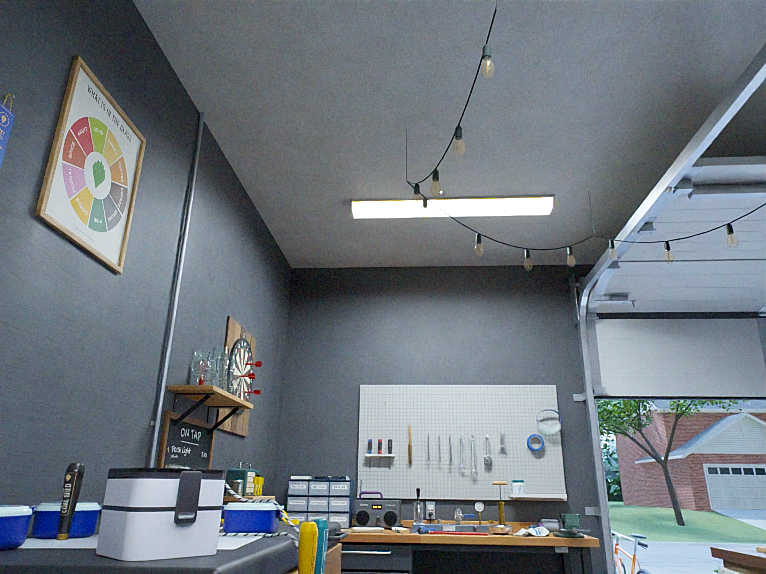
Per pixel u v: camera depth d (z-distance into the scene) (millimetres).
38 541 1133
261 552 994
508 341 4190
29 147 1499
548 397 4009
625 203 3436
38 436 1522
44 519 1185
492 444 3924
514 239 3944
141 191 2093
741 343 3984
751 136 2783
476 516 3795
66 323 1644
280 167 3095
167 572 782
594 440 3773
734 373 3929
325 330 4312
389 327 4287
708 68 2342
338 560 1827
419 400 4060
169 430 2284
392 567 3189
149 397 2137
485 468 3873
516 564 3682
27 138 1492
